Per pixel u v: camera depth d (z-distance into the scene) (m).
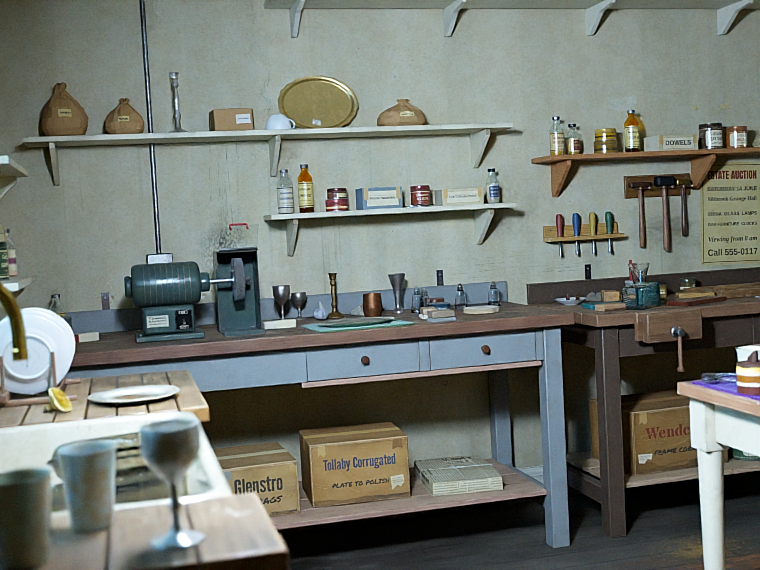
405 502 3.753
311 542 4.032
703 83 4.592
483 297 4.344
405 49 4.231
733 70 4.629
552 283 4.423
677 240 4.594
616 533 3.886
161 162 3.998
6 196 3.857
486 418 4.396
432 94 4.269
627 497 4.421
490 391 4.343
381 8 4.197
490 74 4.331
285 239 4.137
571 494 4.500
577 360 4.494
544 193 4.418
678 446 4.073
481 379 4.382
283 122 3.945
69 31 3.889
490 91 4.334
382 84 4.212
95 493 1.232
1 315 3.871
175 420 1.204
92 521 1.234
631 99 4.505
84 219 3.933
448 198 4.141
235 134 3.847
